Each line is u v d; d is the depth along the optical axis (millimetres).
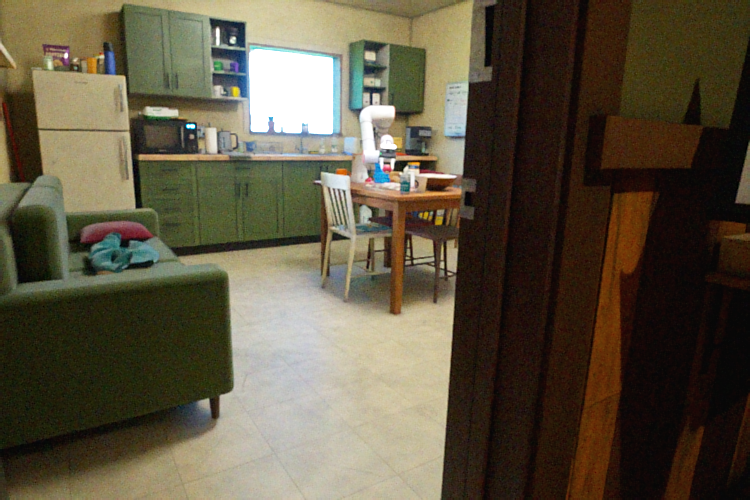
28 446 1616
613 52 676
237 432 1746
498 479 851
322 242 3749
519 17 695
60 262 1566
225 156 4275
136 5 3928
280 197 4664
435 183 3067
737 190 722
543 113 695
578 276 740
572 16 639
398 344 2557
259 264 4119
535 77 700
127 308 1524
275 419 1836
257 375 2178
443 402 1991
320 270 3980
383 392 2060
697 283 1026
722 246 1015
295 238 4917
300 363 2308
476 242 840
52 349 1429
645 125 706
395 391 2071
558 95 671
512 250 772
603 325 841
